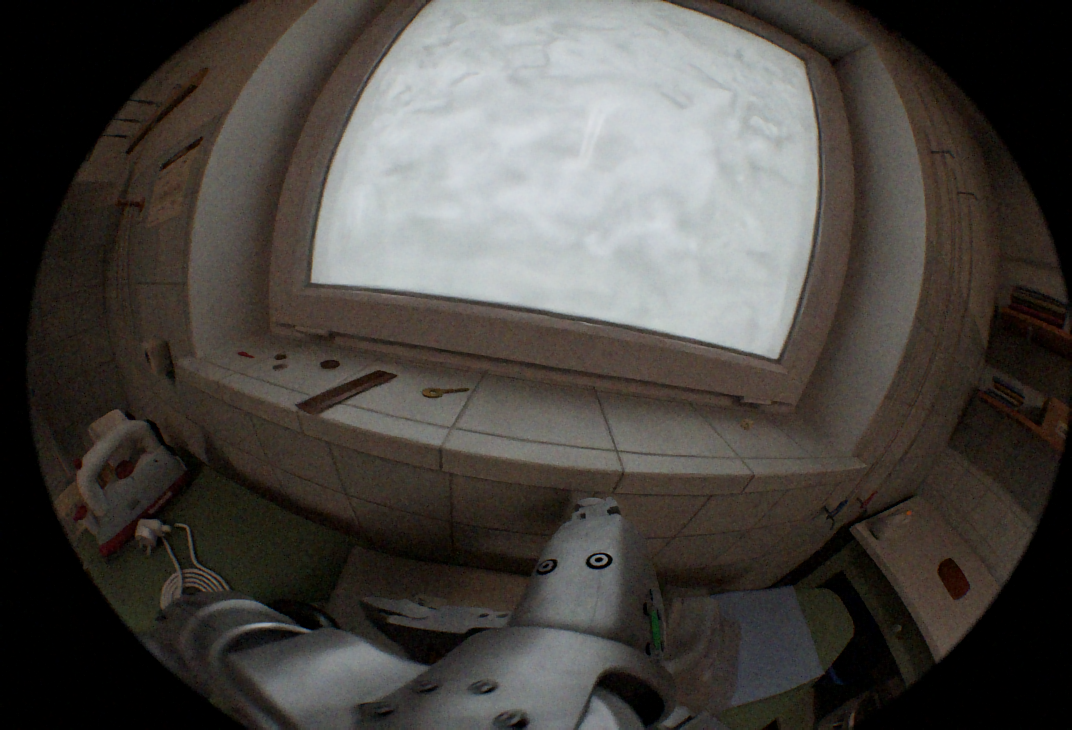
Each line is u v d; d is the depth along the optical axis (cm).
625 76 23.4
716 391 40.8
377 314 36.0
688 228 33.7
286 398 22.3
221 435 28.1
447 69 22.2
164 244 14.9
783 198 30.4
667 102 25.2
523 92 25.2
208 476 22.1
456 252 35.3
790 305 37.5
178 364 19.3
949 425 31.5
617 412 34.9
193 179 11.9
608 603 5.5
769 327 39.0
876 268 26.7
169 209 12.5
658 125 27.5
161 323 19.9
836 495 33.9
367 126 25.9
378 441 22.1
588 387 41.4
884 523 29.1
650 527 32.2
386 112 25.2
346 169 28.9
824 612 15.4
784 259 34.5
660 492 24.5
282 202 27.9
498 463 22.7
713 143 27.8
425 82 23.1
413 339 37.5
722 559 39.0
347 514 32.7
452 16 14.7
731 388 40.6
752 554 39.7
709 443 30.1
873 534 31.4
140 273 15.4
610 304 38.2
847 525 42.2
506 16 15.9
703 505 30.8
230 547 14.9
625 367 39.2
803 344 37.6
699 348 39.1
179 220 14.1
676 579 41.5
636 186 31.6
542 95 25.5
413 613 7.0
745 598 22.4
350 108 23.5
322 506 32.5
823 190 28.1
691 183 31.2
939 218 12.4
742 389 40.8
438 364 39.7
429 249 35.0
